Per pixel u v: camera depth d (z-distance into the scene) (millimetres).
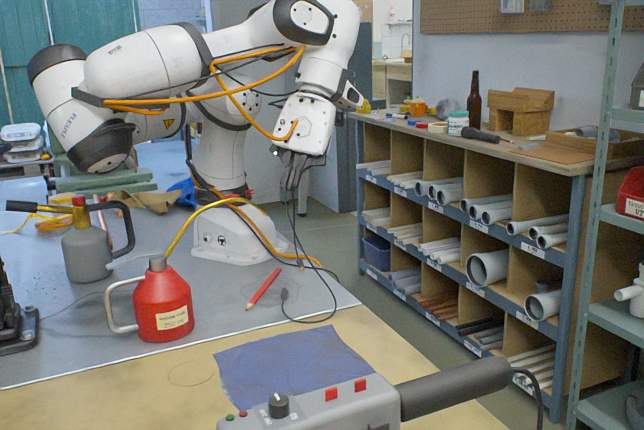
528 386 2069
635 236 1928
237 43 1077
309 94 1040
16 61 6584
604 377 2064
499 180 2348
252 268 1192
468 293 2443
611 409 1861
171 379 820
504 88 2506
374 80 6885
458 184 2441
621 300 1658
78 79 925
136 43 888
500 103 2239
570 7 2097
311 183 4731
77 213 1133
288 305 1027
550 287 2177
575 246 1789
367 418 533
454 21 2709
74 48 947
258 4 4214
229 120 1163
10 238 1427
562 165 1728
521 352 2237
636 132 1915
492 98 2276
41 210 1106
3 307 918
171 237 1392
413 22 3057
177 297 909
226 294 1079
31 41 6592
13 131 5746
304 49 1021
